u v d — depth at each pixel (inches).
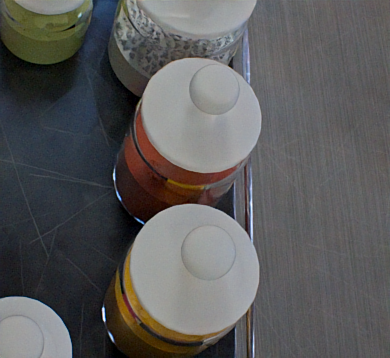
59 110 21.25
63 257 19.86
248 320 19.39
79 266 19.87
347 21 27.83
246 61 21.99
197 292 15.80
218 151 17.14
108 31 22.45
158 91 17.35
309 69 26.71
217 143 17.16
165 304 15.70
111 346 19.34
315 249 24.40
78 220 20.29
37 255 19.72
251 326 19.33
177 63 17.76
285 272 23.91
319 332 23.47
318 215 24.84
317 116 26.12
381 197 25.59
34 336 14.98
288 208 24.69
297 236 24.42
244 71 21.89
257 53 26.46
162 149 16.96
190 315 15.73
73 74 21.72
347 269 24.41
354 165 25.78
